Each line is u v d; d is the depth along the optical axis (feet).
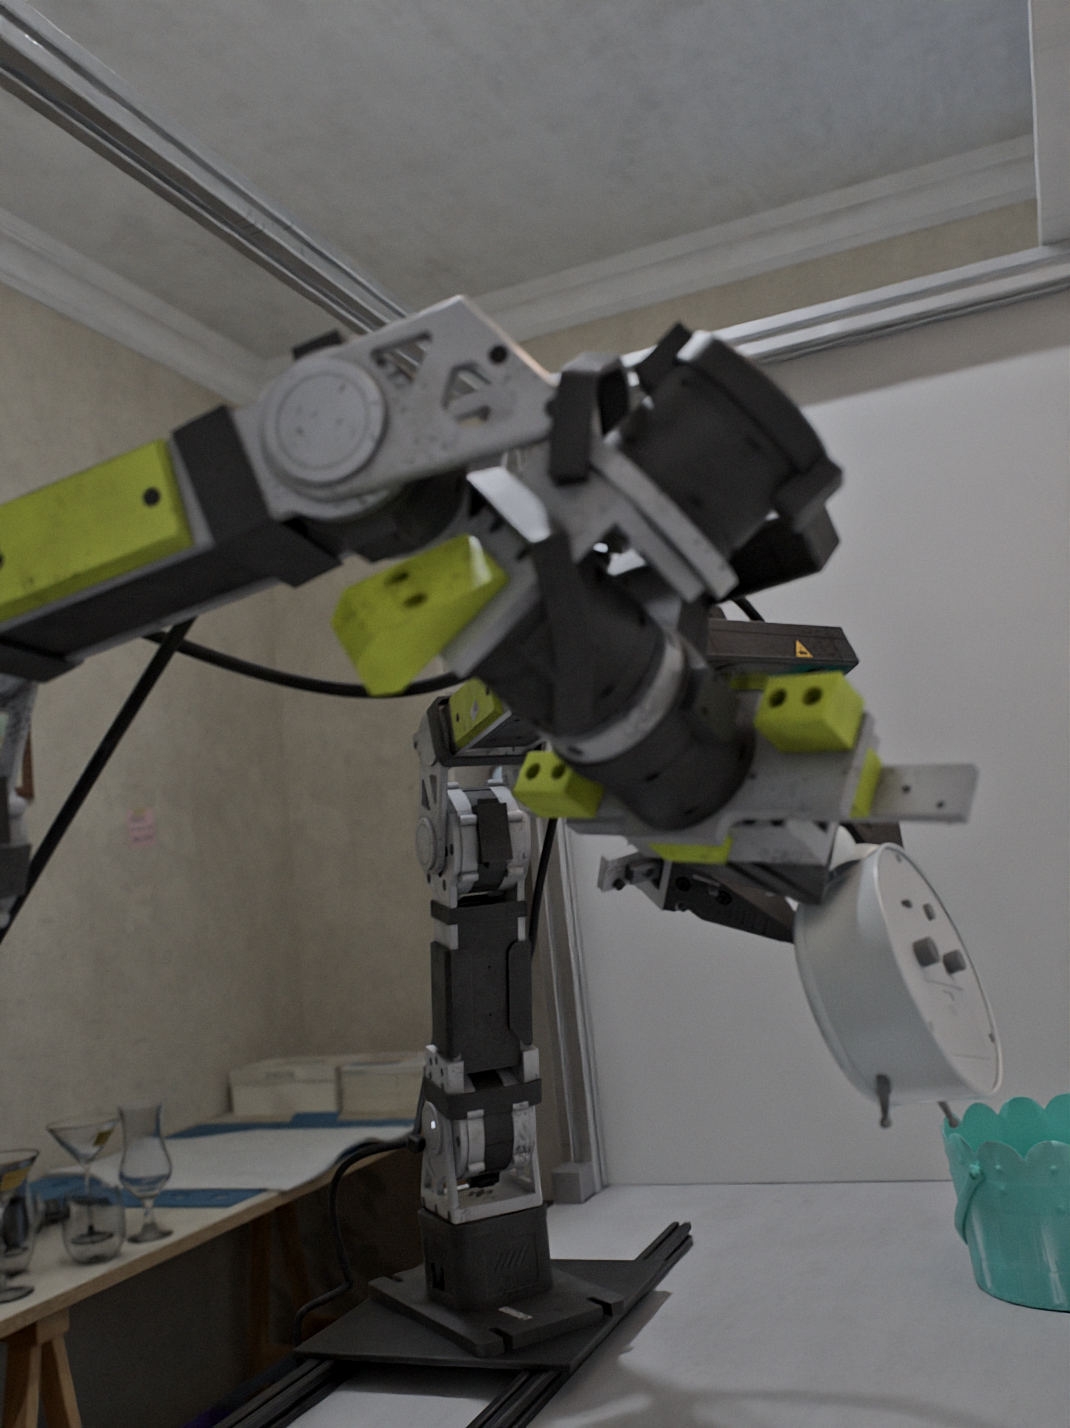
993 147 9.473
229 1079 10.177
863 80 8.500
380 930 11.330
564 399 1.270
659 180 9.493
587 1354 3.061
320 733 11.739
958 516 4.502
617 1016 4.838
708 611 1.608
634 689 1.397
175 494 1.379
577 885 4.943
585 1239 4.104
